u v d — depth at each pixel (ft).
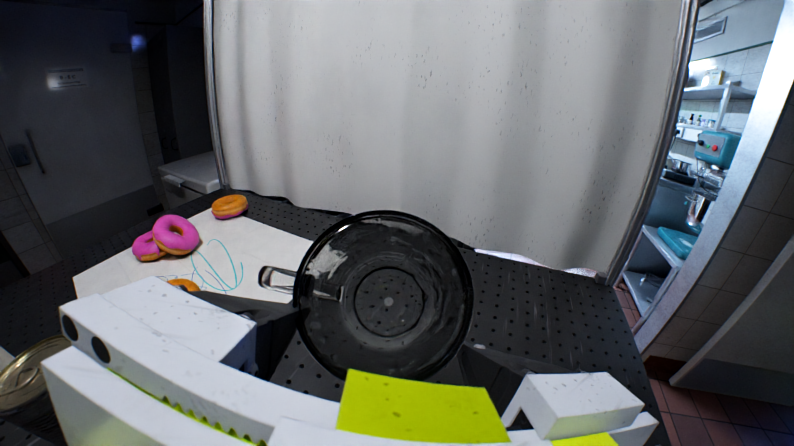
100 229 4.214
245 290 1.161
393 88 1.455
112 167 4.310
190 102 4.796
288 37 1.556
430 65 1.337
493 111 1.288
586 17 0.875
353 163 1.829
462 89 1.348
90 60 3.143
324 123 1.768
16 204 2.494
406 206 1.746
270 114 1.974
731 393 1.953
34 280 0.812
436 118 1.463
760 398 1.704
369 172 1.774
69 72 2.834
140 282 0.172
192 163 3.687
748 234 1.684
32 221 2.811
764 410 1.590
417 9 1.199
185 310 0.171
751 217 1.621
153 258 1.222
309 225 1.834
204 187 2.747
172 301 0.172
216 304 0.217
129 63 3.986
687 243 3.260
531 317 1.082
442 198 1.668
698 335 2.351
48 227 3.028
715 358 2.002
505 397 0.230
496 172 1.408
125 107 4.260
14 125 2.174
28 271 2.758
